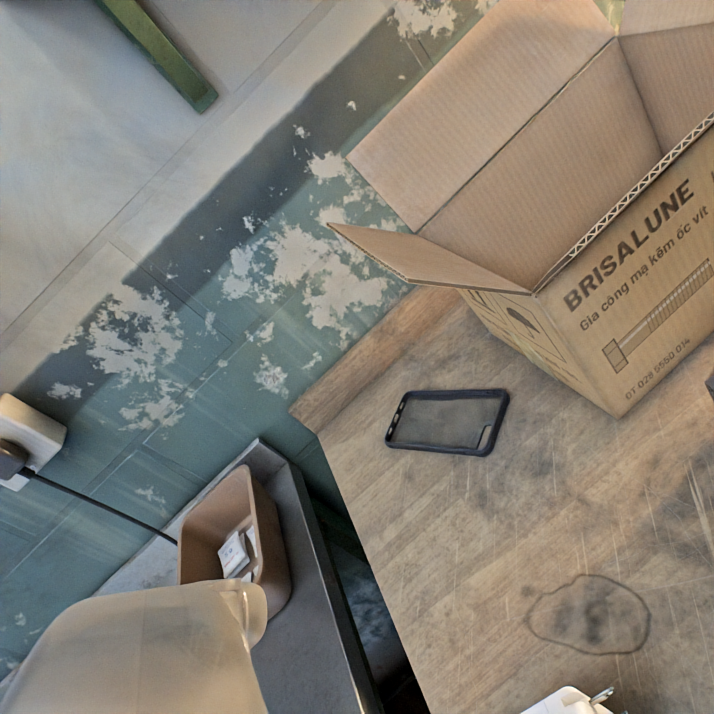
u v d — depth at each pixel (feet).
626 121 1.965
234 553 2.274
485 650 1.413
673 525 1.305
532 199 1.968
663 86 1.819
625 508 1.404
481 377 2.059
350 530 2.753
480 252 1.989
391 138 1.808
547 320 1.336
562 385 1.784
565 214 2.046
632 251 1.315
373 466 2.147
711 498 1.288
